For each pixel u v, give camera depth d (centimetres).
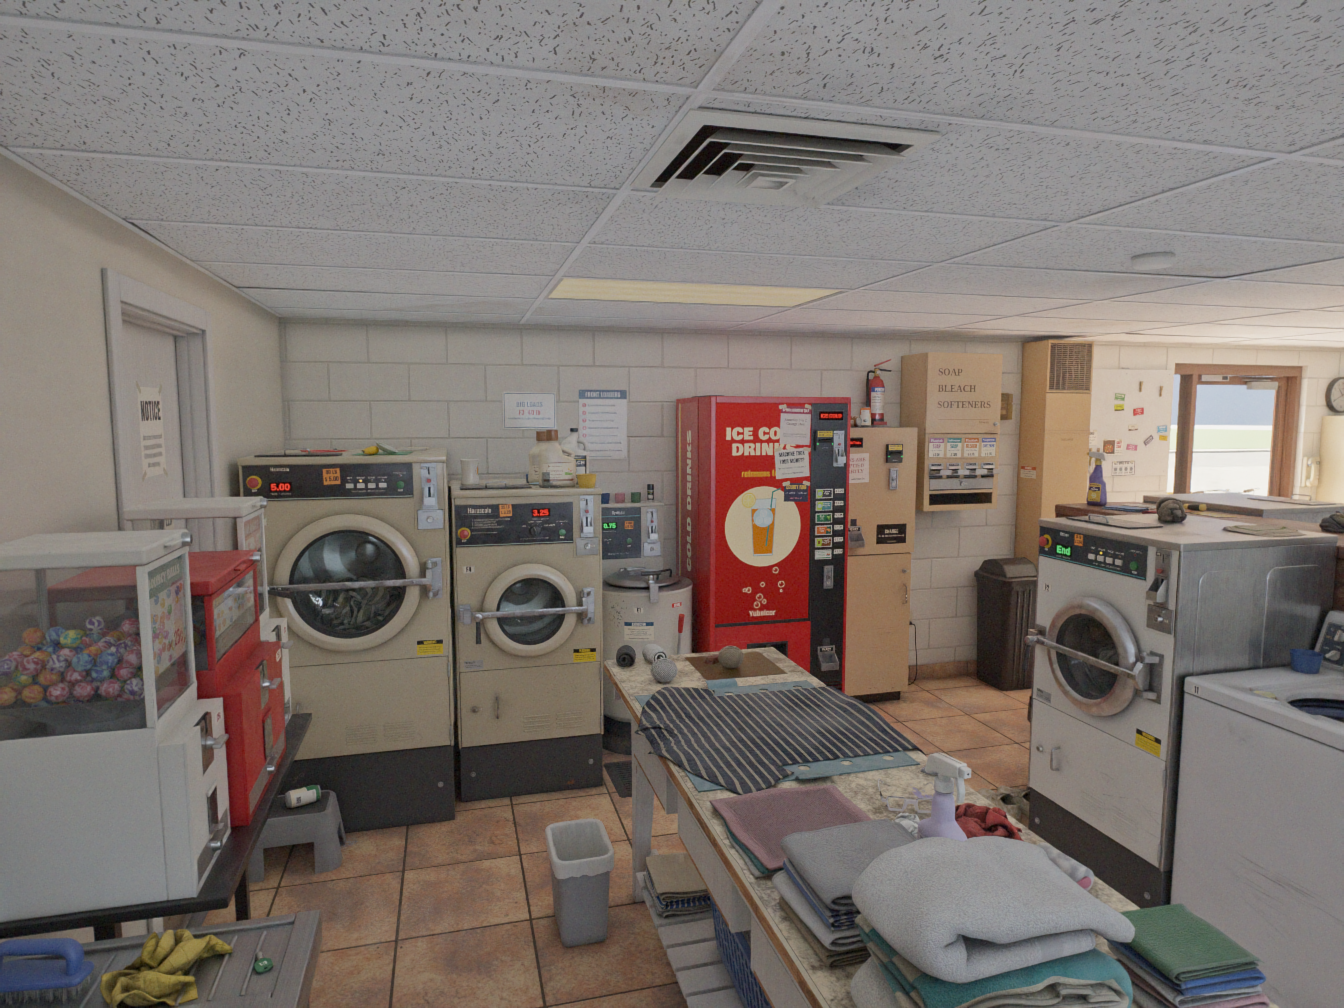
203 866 146.4
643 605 419.2
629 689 264.2
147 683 136.7
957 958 104.1
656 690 263.2
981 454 512.1
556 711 382.0
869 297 361.9
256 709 176.0
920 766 205.9
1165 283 323.6
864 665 497.7
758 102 137.2
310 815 318.2
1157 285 328.5
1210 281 316.2
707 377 493.3
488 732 374.6
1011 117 143.9
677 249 255.9
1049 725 324.6
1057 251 260.7
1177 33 111.7
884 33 112.3
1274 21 108.3
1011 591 518.6
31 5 104.1
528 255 266.5
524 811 367.7
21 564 130.0
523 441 468.4
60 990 122.7
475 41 114.7
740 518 433.3
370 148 159.4
